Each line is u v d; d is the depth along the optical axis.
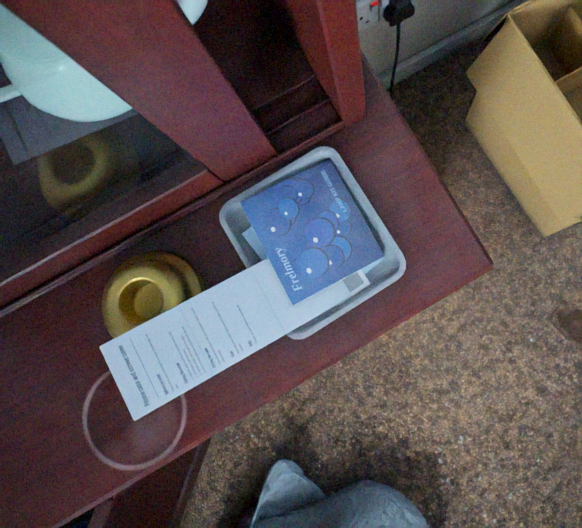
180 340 0.507
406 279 0.553
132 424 0.529
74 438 0.528
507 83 0.980
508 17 0.923
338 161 0.577
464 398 1.289
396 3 0.977
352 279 0.548
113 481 0.520
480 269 0.554
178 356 0.502
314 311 0.533
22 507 0.516
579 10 1.092
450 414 1.282
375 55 1.255
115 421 0.530
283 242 0.543
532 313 1.324
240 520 1.244
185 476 1.079
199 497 1.254
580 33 1.027
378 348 1.312
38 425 0.530
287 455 1.269
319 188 0.561
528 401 1.286
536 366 1.301
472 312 1.326
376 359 1.308
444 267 0.555
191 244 0.562
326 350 0.541
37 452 0.525
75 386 0.537
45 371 0.540
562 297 1.331
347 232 0.552
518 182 1.297
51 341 0.545
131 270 0.522
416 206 0.567
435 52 1.388
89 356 0.542
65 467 0.523
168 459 0.525
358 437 1.275
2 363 0.541
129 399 0.486
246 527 1.122
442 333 1.317
